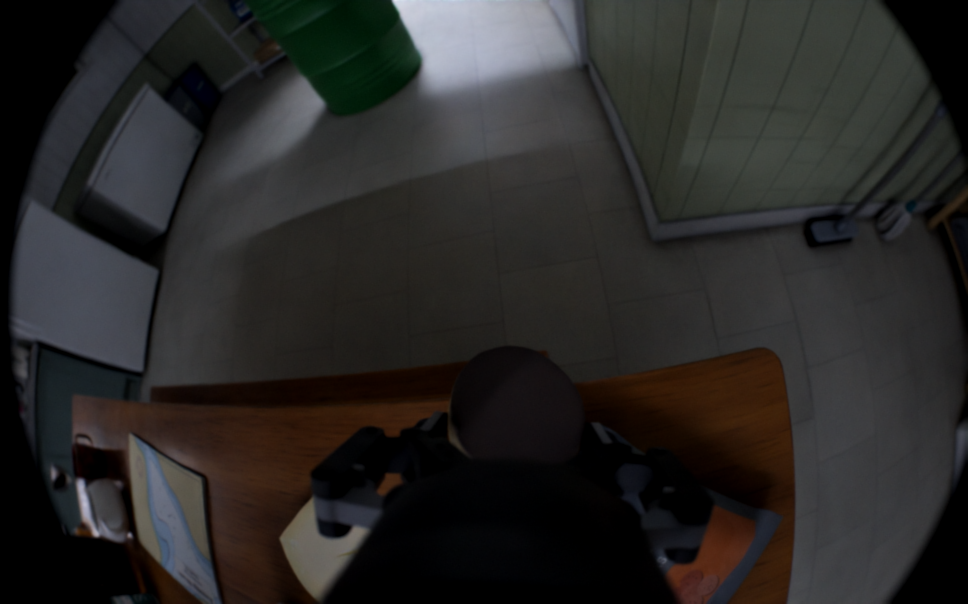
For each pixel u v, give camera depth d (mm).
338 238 1292
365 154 1407
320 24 1009
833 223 812
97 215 1283
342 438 266
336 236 1298
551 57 1362
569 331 996
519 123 1264
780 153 611
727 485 194
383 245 1227
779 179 709
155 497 295
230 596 236
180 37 1564
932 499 418
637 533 59
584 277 1032
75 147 1024
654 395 226
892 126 407
